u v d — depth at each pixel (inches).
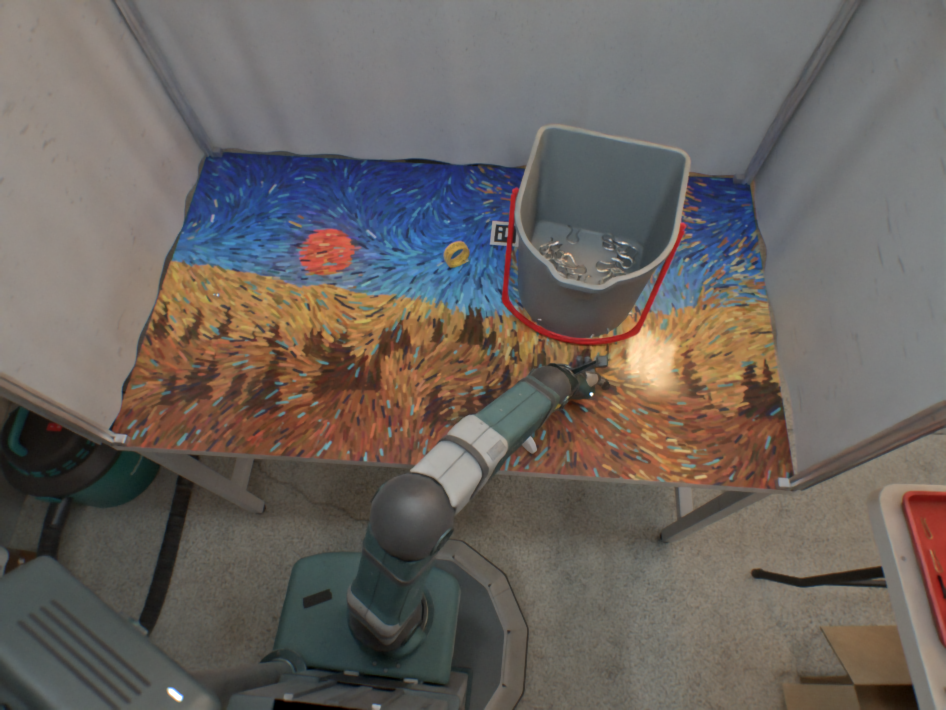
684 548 72.50
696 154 55.67
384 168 58.03
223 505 74.87
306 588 42.09
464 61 48.03
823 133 44.81
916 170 34.63
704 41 45.21
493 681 57.72
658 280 45.33
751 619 69.22
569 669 67.11
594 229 54.23
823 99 45.13
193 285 52.51
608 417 47.25
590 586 70.71
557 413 47.40
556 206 53.11
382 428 46.93
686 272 52.90
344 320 51.00
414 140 56.48
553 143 47.57
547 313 47.77
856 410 38.80
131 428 47.03
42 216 39.17
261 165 58.21
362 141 56.41
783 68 46.87
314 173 57.79
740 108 50.38
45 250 39.71
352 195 56.66
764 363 49.17
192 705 18.16
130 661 18.53
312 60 49.09
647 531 73.34
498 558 72.06
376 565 28.88
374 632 33.44
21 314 38.07
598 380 43.88
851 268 40.12
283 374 48.91
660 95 49.59
